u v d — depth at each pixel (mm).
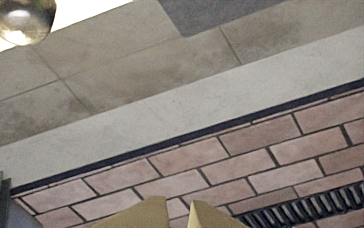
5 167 2048
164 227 78
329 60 1766
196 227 86
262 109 1895
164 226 79
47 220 2265
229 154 2044
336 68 1789
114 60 1742
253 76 1800
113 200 2196
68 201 2191
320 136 1993
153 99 1852
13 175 2078
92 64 1749
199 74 1788
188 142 1995
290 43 1718
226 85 1821
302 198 2216
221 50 1728
